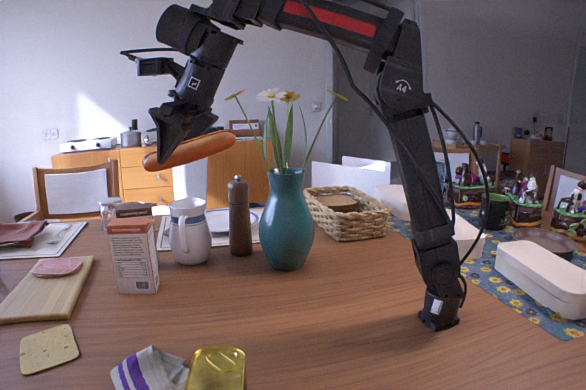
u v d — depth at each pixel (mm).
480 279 684
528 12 3796
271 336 541
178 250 766
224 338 532
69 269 680
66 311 540
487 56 3773
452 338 505
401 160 481
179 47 478
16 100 2661
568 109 4330
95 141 2659
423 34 3492
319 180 2547
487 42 3732
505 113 4024
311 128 3443
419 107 451
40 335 482
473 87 3811
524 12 3780
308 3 440
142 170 2708
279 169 707
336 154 6281
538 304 562
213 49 467
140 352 437
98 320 549
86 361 443
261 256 841
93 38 2731
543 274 567
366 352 494
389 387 417
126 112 2976
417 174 479
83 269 705
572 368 408
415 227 506
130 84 2927
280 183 719
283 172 780
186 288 685
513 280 651
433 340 507
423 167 476
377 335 534
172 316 585
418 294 650
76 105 2831
